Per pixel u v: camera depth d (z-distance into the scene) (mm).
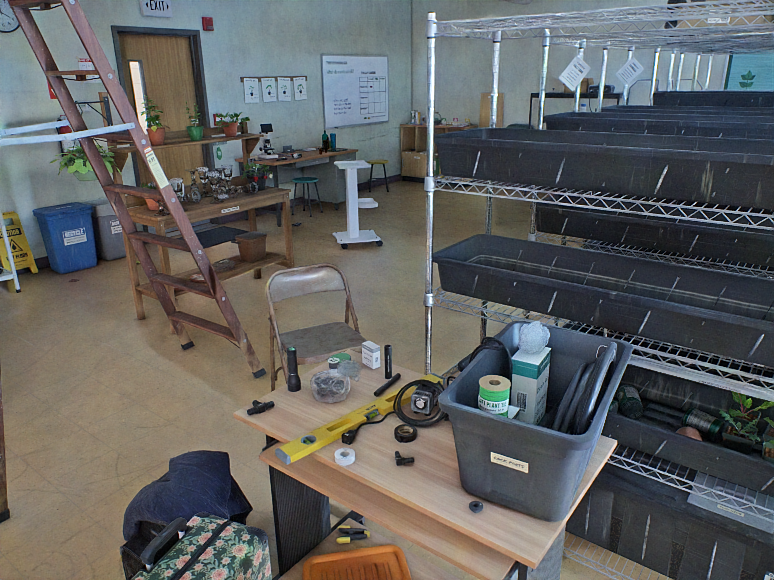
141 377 3556
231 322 3309
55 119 5481
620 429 1850
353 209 6082
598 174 1670
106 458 2805
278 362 3713
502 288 1970
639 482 1892
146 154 2763
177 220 2943
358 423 1662
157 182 2828
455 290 2096
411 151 9689
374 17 8673
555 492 1258
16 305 4721
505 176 1851
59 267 5431
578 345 1634
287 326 4243
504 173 1849
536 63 8364
